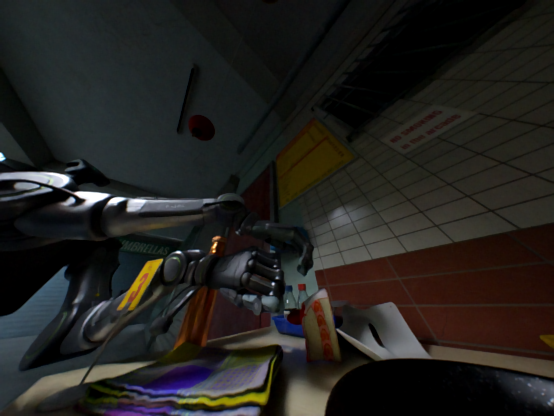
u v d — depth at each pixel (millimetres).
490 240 255
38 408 128
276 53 1554
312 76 1737
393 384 109
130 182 3140
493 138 310
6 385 1410
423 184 379
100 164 2691
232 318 746
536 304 199
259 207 1157
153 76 1663
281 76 1726
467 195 304
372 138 593
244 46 1338
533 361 165
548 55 297
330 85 1233
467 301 246
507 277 226
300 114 1533
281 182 1112
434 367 115
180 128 2169
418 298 294
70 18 1279
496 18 382
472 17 445
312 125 1138
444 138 386
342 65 1224
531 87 297
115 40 1409
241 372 162
